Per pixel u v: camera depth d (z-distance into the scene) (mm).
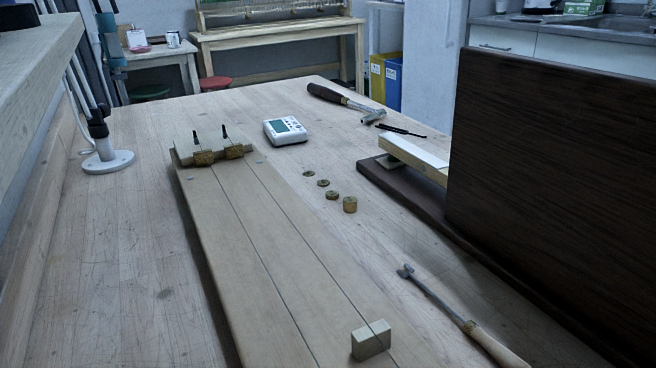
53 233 561
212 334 390
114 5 2169
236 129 761
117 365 364
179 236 539
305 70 3942
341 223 547
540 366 342
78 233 558
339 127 871
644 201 293
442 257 473
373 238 513
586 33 1722
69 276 478
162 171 721
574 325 363
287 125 828
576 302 367
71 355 377
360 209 575
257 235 479
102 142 729
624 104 289
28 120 166
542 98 347
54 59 258
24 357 375
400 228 529
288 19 3723
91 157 768
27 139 158
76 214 603
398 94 3406
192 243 523
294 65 3925
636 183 295
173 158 694
